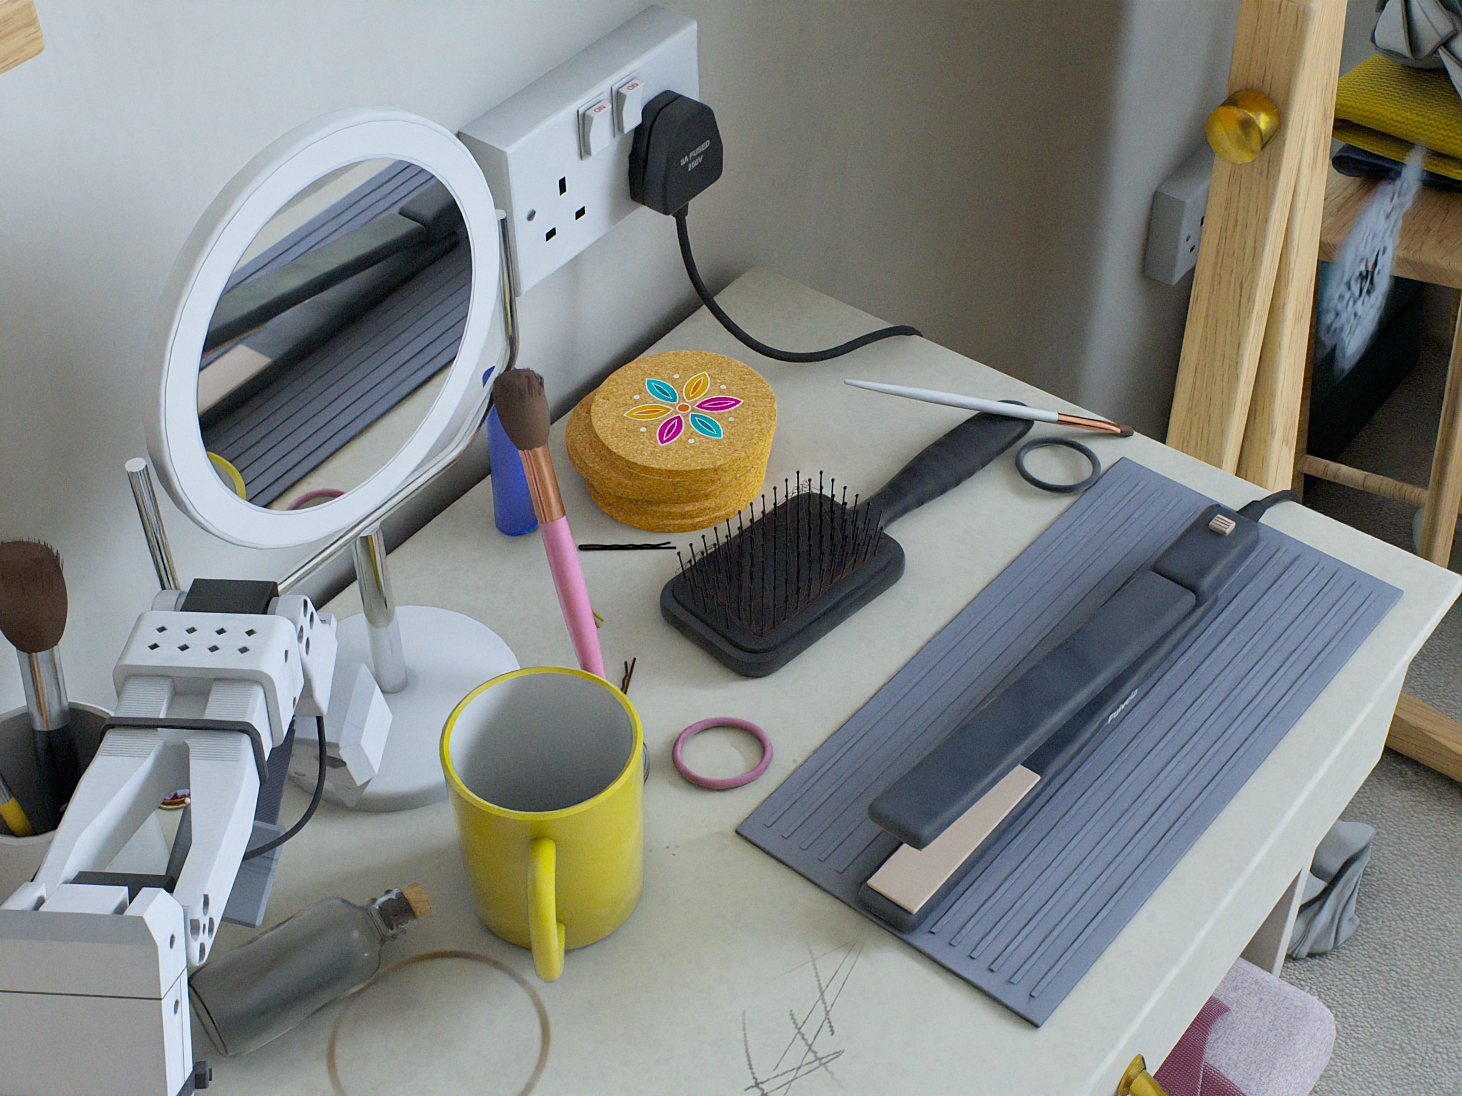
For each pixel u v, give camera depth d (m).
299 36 0.883
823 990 0.868
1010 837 0.920
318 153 0.770
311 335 0.810
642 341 1.202
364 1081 0.841
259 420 0.806
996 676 0.989
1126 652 0.946
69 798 0.856
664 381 1.086
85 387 0.869
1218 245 1.185
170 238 0.872
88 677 0.945
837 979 0.871
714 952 0.882
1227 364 1.229
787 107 1.222
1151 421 1.992
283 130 0.899
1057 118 1.531
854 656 1.004
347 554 1.062
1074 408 1.134
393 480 0.891
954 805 0.856
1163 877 0.903
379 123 0.790
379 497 0.888
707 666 1.001
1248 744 0.954
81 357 0.860
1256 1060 1.182
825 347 1.176
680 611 1.012
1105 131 1.612
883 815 0.850
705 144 1.067
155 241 0.866
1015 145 1.493
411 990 0.872
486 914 0.881
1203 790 0.936
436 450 1.086
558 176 1.020
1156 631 0.962
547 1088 0.837
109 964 0.578
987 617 1.017
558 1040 0.853
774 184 1.247
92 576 0.920
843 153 1.298
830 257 1.341
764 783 0.948
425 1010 0.864
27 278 0.820
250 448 0.809
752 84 1.182
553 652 1.010
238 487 0.813
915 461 1.085
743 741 0.967
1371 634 1.008
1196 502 1.073
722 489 1.066
